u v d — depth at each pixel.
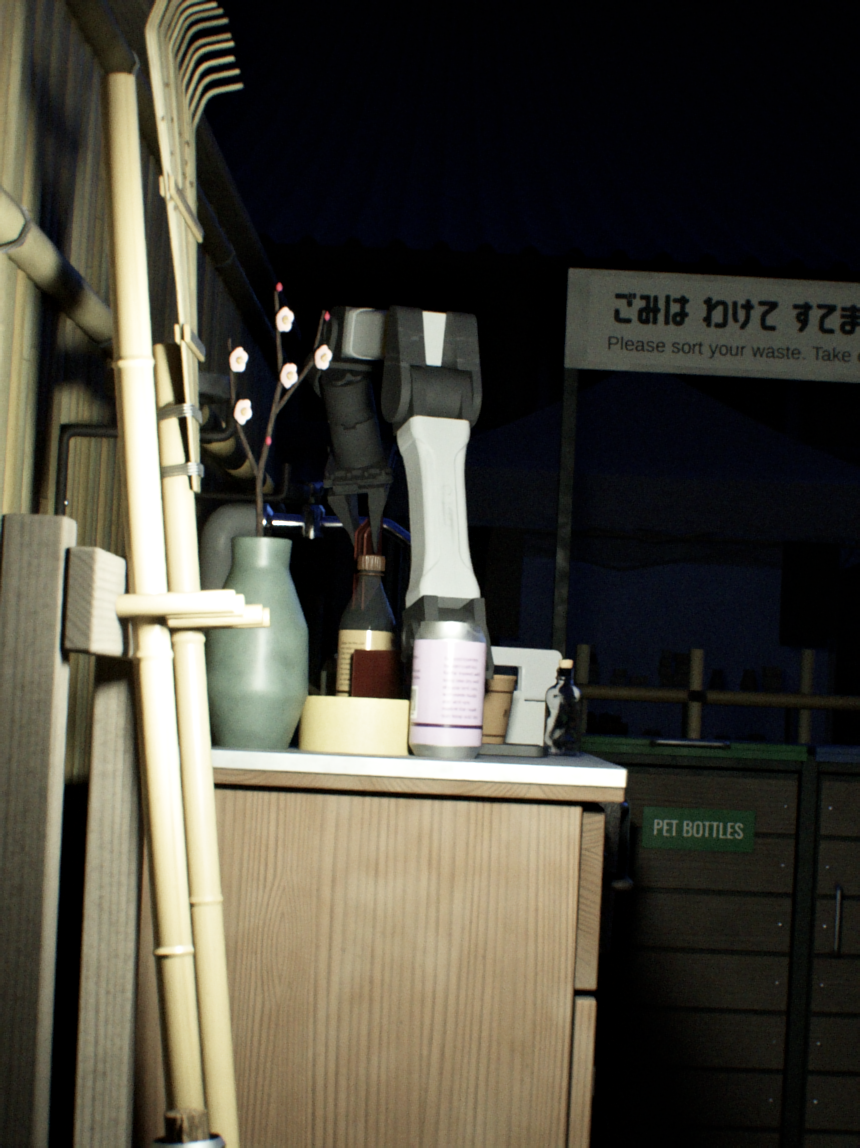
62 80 2.316
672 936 4.376
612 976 4.374
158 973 1.744
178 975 1.739
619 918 4.379
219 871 2.173
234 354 2.178
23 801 1.629
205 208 3.318
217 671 2.233
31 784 1.629
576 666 5.090
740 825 4.382
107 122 1.770
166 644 1.756
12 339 2.128
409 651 2.496
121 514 2.853
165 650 1.755
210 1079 1.974
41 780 1.629
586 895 2.184
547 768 2.153
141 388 1.760
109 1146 2.068
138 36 2.705
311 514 3.455
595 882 2.185
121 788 2.083
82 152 2.451
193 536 2.001
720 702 5.047
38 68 2.176
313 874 2.172
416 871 2.171
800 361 4.878
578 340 4.885
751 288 4.886
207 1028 1.976
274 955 2.169
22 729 1.631
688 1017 4.369
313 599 5.045
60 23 2.279
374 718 2.267
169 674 1.757
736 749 4.383
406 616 2.538
